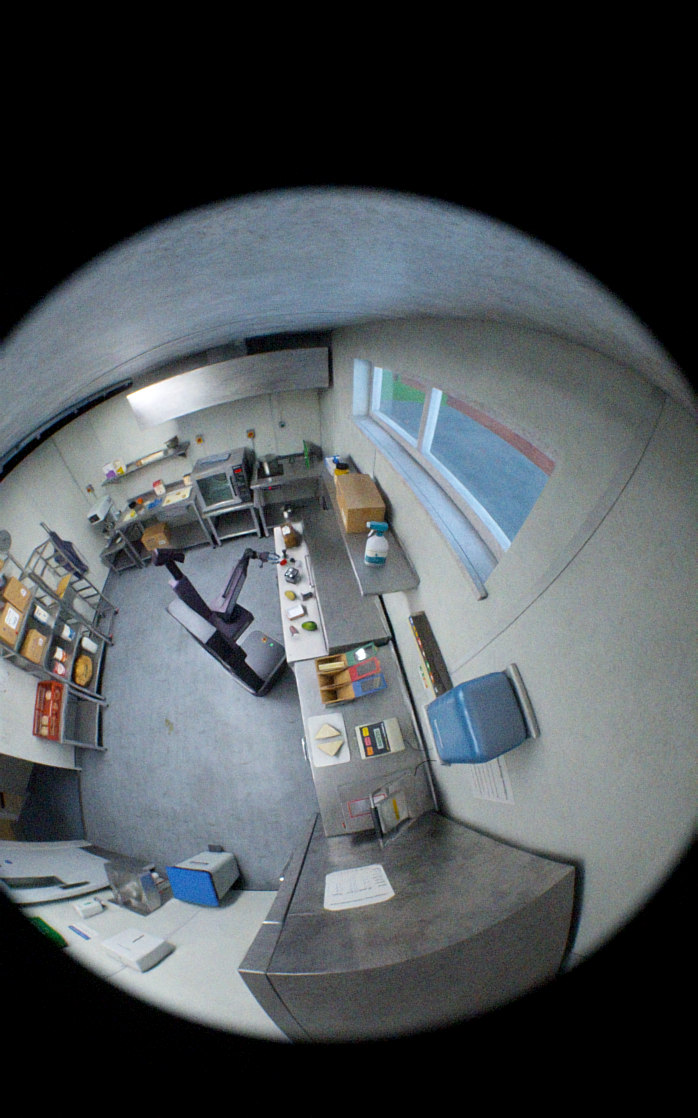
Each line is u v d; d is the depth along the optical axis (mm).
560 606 410
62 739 1337
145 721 2186
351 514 1225
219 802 1828
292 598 1858
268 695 2389
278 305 335
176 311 177
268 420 2580
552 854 309
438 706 671
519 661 566
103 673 2441
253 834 1686
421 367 601
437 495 921
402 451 1141
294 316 539
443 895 348
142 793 1769
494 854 447
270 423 2623
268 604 2931
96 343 126
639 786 145
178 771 1949
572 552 350
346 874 611
